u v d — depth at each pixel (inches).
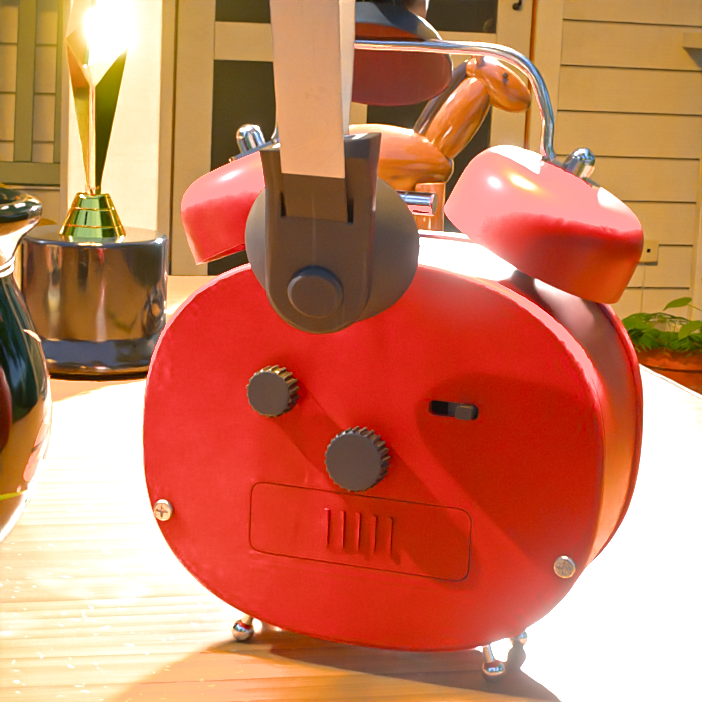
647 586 19.85
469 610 16.29
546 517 15.89
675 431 27.61
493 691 16.52
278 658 17.11
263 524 16.81
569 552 15.88
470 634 16.33
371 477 16.11
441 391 16.00
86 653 16.99
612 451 16.07
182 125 165.20
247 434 16.70
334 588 16.69
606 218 15.80
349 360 16.23
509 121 173.30
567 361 15.57
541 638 18.02
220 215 16.57
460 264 16.14
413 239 15.31
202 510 16.99
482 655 17.45
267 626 17.99
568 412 15.65
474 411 15.94
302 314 14.95
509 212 15.69
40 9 159.72
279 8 12.78
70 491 22.61
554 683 16.79
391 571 16.48
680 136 178.24
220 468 16.85
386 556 16.46
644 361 156.33
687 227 180.49
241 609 17.05
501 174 15.86
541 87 16.26
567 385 15.61
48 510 21.72
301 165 13.94
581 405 15.60
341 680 16.62
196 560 17.11
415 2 17.14
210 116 165.70
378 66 17.70
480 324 15.77
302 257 14.67
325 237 14.54
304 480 16.59
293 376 16.44
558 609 18.94
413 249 15.34
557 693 16.54
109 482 23.13
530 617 16.11
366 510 16.44
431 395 16.04
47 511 21.67
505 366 15.77
